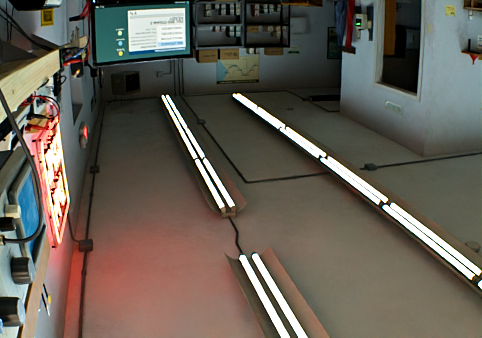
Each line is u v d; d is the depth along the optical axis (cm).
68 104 334.1
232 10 758.2
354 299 235.4
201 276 262.0
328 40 870.0
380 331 206.4
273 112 634.7
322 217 337.4
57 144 243.6
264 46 793.6
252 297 232.5
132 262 275.2
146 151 497.4
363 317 219.0
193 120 633.9
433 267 260.2
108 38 181.3
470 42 441.4
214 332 212.0
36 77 84.6
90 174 427.1
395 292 238.4
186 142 499.9
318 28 857.4
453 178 410.1
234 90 854.3
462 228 308.0
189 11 196.8
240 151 495.7
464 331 196.0
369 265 268.9
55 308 195.1
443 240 280.7
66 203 266.2
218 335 209.7
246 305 234.2
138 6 183.5
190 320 221.1
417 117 478.5
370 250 286.8
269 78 865.8
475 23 437.4
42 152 195.1
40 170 196.3
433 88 448.4
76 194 340.9
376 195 358.8
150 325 215.6
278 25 786.8
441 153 483.3
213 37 806.6
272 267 258.9
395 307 224.7
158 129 588.6
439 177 413.6
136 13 184.1
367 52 570.5
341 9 600.9
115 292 242.5
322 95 786.6
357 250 287.8
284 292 236.0
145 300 236.7
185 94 829.7
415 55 668.5
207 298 240.4
